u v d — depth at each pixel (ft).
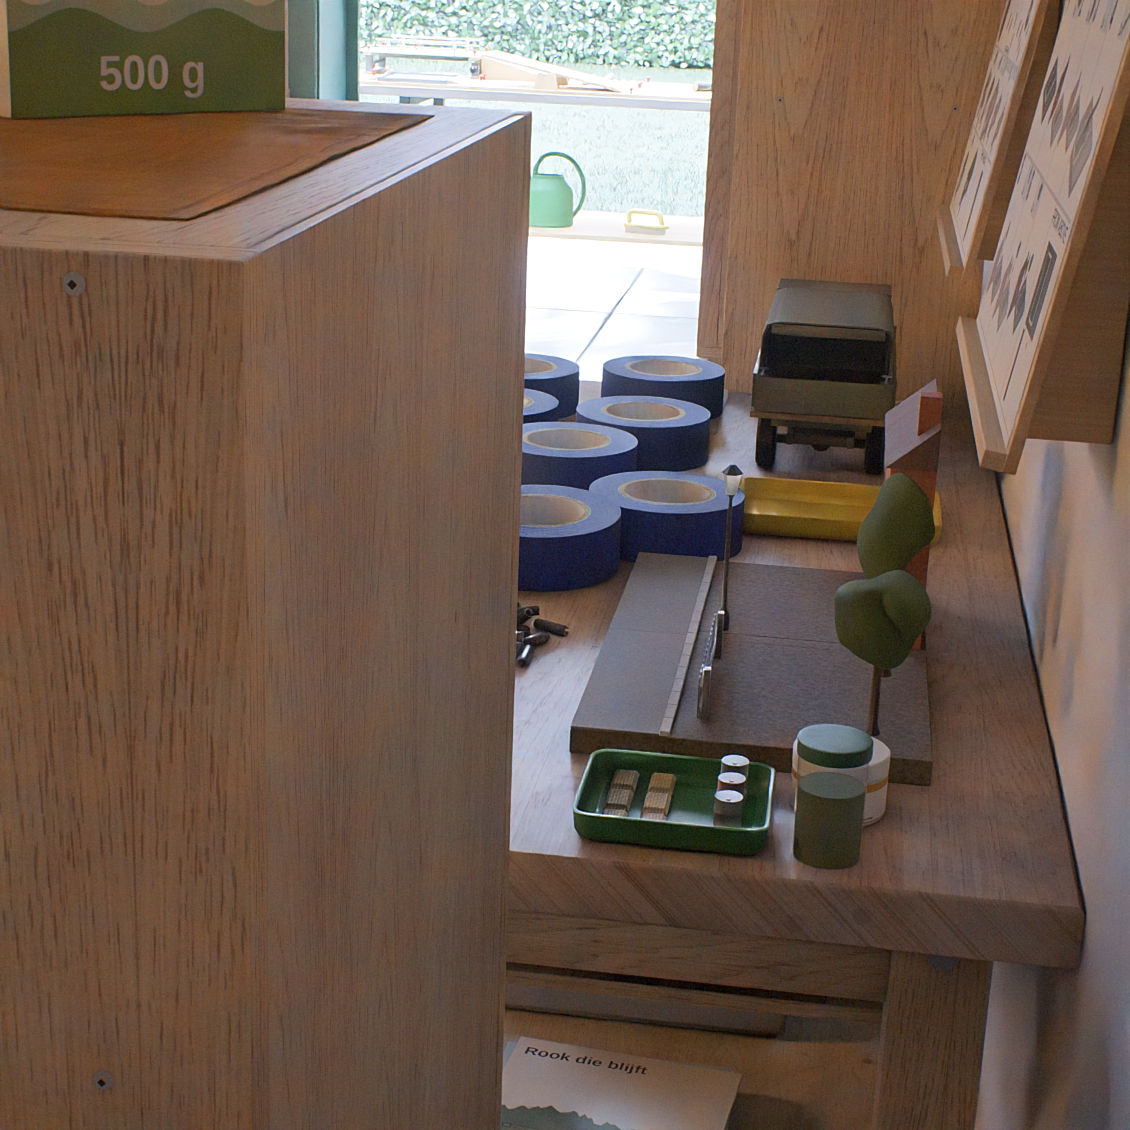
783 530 6.083
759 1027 6.472
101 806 2.058
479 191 3.003
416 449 2.707
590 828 4.015
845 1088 6.243
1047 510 5.184
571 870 3.971
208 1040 2.122
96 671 2.014
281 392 2.040
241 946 2.082
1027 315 4.194
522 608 5.197
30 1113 2.183
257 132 2.856
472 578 3.206
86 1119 2.174
